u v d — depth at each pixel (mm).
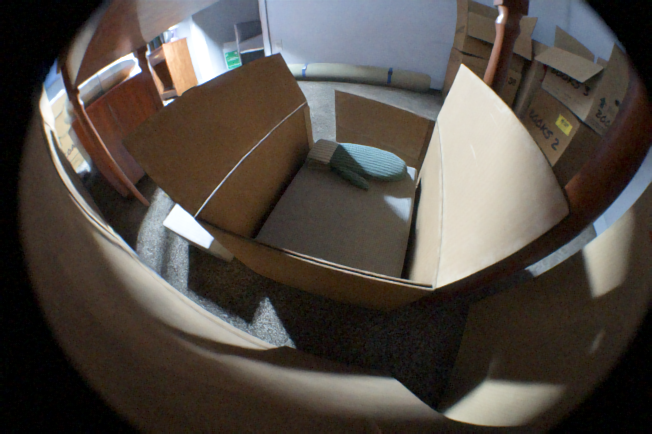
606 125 274
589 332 57
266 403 64
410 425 58
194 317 210
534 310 176
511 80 717
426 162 465
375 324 386
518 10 102
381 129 547
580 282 112
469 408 144
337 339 364
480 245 140
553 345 100
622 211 291
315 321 390
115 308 64
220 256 435
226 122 281
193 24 1041
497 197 136
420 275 259
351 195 441
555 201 72
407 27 974
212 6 1072
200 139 245
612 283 58
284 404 71
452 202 226
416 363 316
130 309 85
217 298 411
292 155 491
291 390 98
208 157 261
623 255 54
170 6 111
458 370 266
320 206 423
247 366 117
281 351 227
